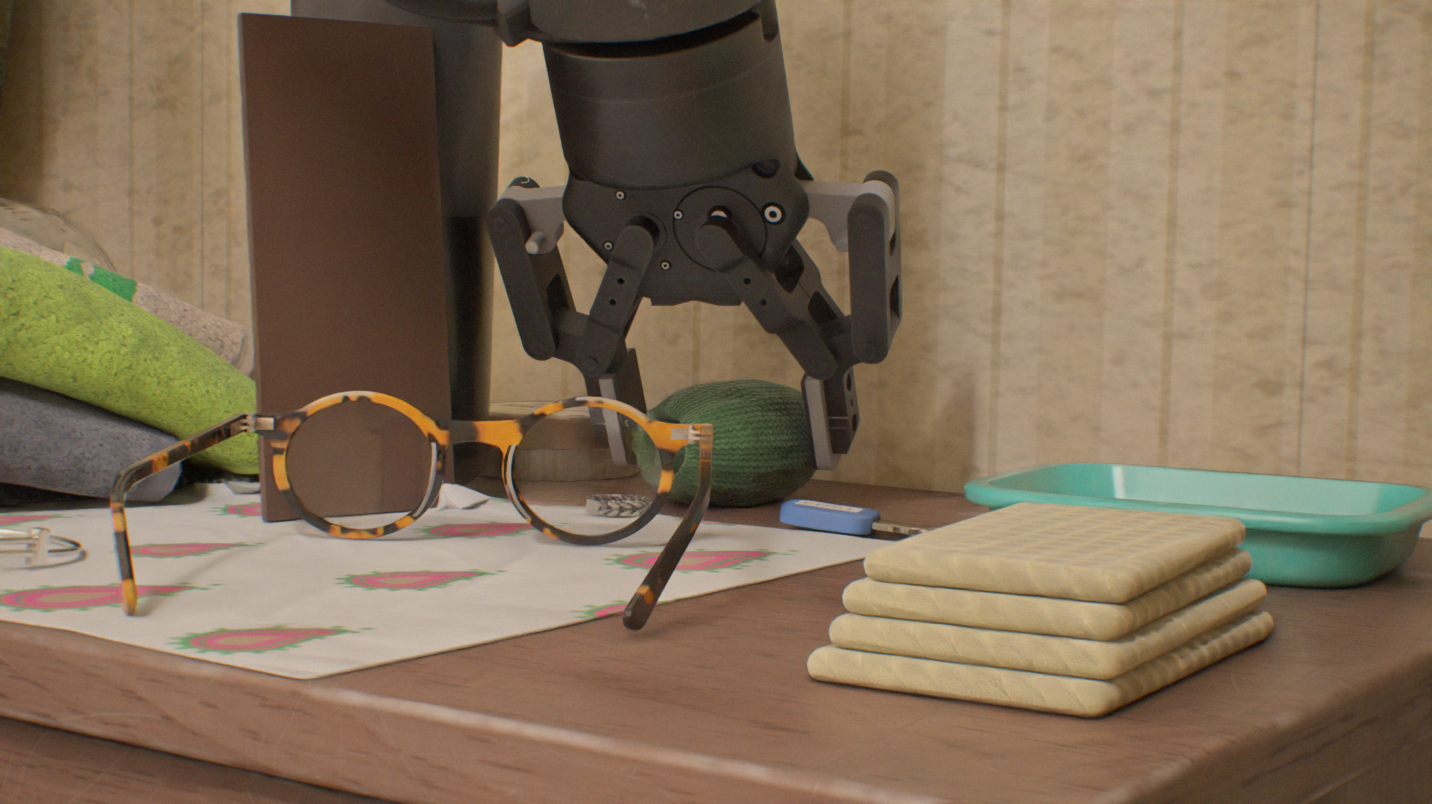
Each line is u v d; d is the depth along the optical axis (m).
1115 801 0.400
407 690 0.476
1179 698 0.482
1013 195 0.824
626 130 0.704
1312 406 0.764
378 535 0.680
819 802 0.407
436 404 0.754
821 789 0.407
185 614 0.555
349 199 0.736
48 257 0.811
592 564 0.646
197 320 0.840
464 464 0.790
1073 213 0.811
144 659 0.510
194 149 1.069
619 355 0.795
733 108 0.705
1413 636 0.560
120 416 0.760
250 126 0.715
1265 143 0.768
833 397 0.772
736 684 0.488
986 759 0.424
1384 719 0.515
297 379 0.722
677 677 0.494
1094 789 0.403
